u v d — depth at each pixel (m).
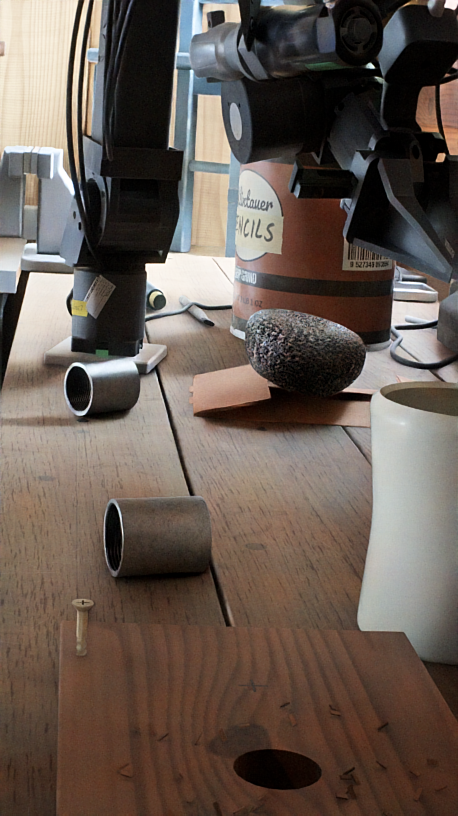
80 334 1.175
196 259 1.983
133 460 0.894
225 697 0.506
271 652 0.551
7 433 0.937
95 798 0.425
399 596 0.601
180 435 0.966
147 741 0.466
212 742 0.469
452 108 2.110
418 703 0.511
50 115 2.547
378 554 0.613
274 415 1.037
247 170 1.345
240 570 0.701
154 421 1.002
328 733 0.482
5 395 1.049
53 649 0.585
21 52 2.523
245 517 0.790
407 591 0.599
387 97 0.968
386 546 0.608
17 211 1.762
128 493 0.820
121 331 1.169
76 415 1.003
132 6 0.965
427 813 0.430
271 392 1.126
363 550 0.746
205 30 2.548
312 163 1.299
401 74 0.951
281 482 0.867
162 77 1.125
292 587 0.682
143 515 0.670
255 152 1.003
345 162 0.993
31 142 2.551
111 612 0.632
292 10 0.798
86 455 0.897
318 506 0.822
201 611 0.642
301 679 0.527
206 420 1.016
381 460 0.606
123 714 0.486
